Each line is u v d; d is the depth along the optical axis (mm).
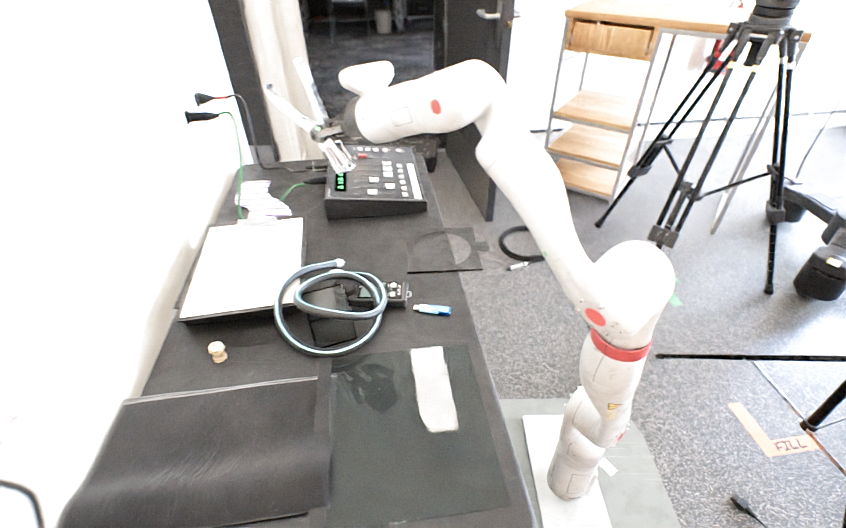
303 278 884
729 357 1472
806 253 2236
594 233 2383
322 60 5189
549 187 509
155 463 636
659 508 1000
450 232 1102
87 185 688
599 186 2657
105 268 712
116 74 799
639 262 510
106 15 785
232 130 1450
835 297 1901
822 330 1826
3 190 531
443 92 499
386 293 879
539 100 3045
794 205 2338
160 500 580
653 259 512
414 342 822
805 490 1324
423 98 525
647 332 600
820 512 1275
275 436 669
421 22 6942
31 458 534
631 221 2473
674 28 1997
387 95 594
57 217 616
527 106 3059
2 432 406
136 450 650
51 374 578
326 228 1120
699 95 1696
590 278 500
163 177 940
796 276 2000
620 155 2555
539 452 1095
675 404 1556
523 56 2845
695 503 1296
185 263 1006
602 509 990
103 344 689
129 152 817
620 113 2477
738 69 3119
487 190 2351
